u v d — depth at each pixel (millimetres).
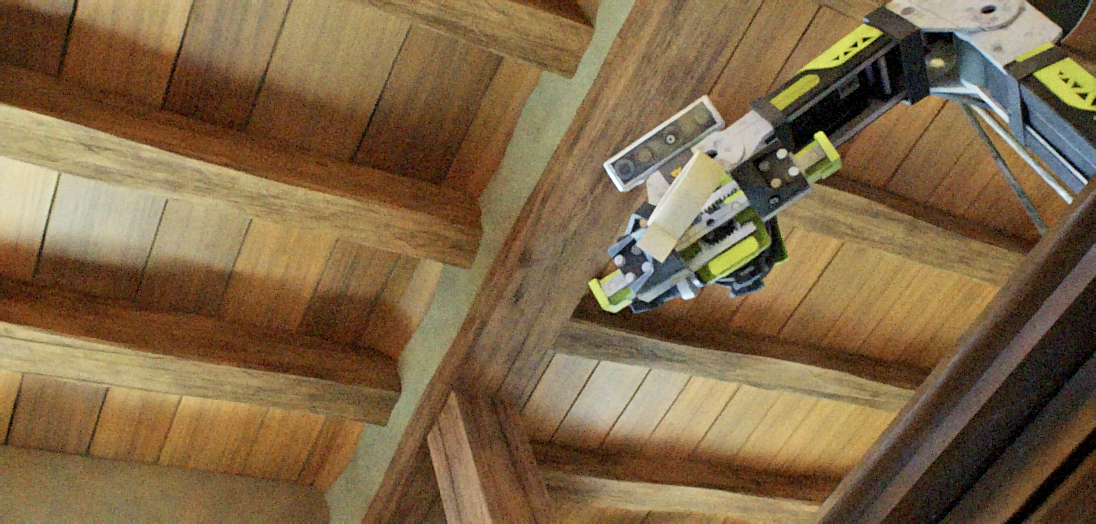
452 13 1991
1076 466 364
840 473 3506
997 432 373
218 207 2143
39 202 2217
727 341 2804
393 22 2133
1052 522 357
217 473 2851
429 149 2352
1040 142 743
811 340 3018
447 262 2373
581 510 3215
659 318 2743
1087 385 356
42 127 1946
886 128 2585
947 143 2676
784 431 3263
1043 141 738
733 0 1896
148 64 2077
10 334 2215
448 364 2355
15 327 2210
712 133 736
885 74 837
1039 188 2887
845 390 3024
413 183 2378
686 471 3162
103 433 2664
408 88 2241
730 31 1938
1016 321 349
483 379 2334
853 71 812
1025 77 726
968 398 364
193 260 2397
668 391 2977
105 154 2009
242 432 2777
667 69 1951
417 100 2264
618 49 1953
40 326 2236
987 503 381
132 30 2025
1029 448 371
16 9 1950
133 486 2690
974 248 2796
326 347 2616
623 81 1942
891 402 3117
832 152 651
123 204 2264
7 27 1968
